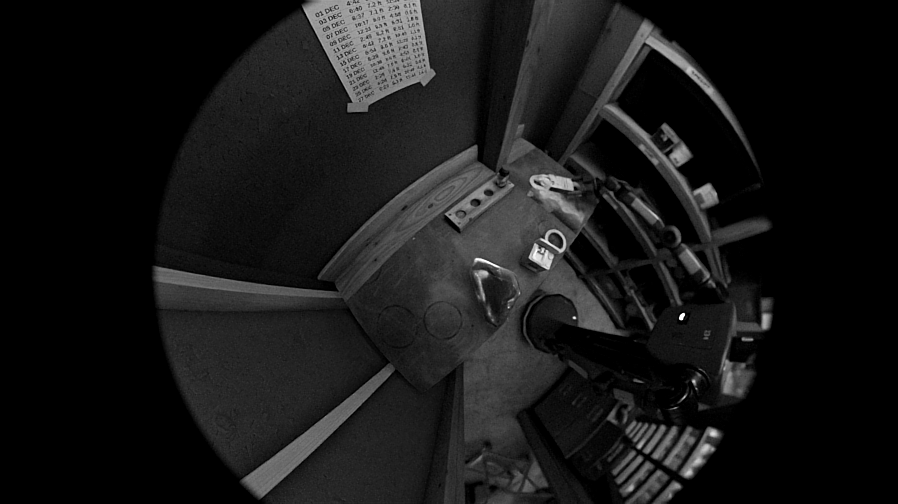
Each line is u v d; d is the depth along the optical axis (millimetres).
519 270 572
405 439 324
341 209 387
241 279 189
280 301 289
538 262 479
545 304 1151
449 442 352
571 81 451
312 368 290
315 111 138
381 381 411
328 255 466
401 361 505
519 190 640
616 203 642
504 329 1363
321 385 274
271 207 195
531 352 1317
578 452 467
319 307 481
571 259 1373
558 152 1098
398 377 603
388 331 526
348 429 227
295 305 356
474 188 638
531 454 1034
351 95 162
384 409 386
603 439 430
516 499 439
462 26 112
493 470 987
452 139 485
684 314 207
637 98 271
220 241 104
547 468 473
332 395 279
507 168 503
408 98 251
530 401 1209
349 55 86
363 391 319
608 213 1029
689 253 225
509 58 189
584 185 551
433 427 460
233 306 142
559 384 1162
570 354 593
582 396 846
